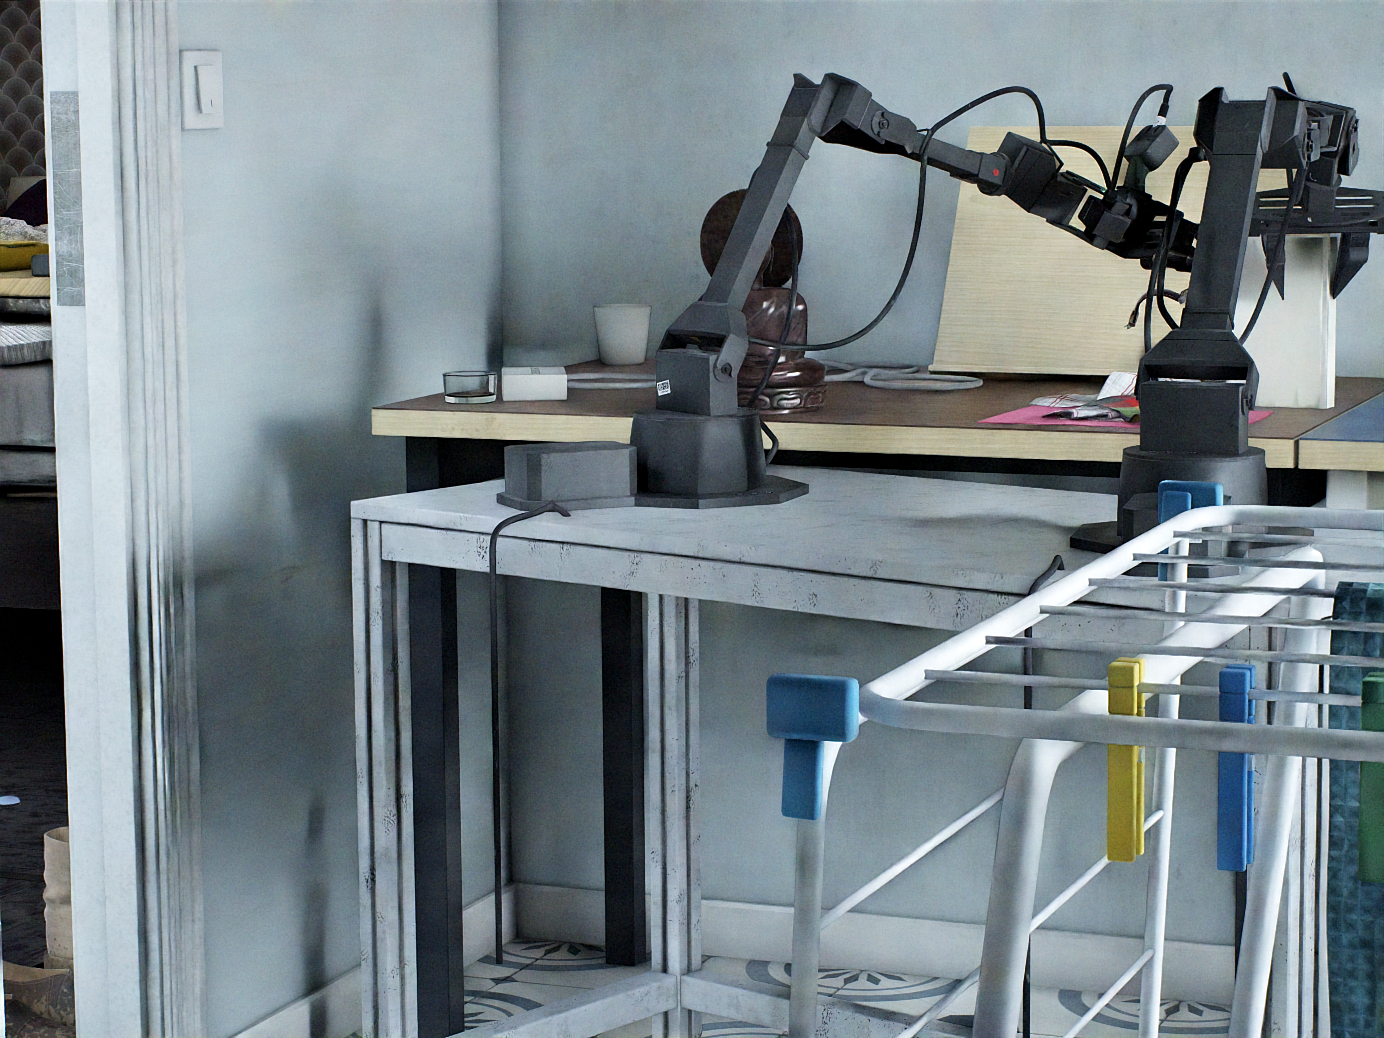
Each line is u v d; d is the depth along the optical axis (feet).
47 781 17.417
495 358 13.874
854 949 13.666
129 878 11.468
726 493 10.547
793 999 3.837
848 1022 11.449
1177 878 13.161
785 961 13.786
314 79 12.305
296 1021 12.402
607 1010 11.646
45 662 20.916
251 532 12.004
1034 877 3.797
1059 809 13.304
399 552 10.549
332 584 12.603
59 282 11.319
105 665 11.394
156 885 11.493
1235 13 12.641
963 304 12.689
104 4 11.066
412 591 11.935
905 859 4.167
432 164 13.248
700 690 13.810
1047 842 13.340
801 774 3.791
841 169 13.295
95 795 11.534
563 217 13.763
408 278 13.092
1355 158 11.081
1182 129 12.646
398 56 12.933
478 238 13.672
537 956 13.916
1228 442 9.441
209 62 11.544
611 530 9.955
